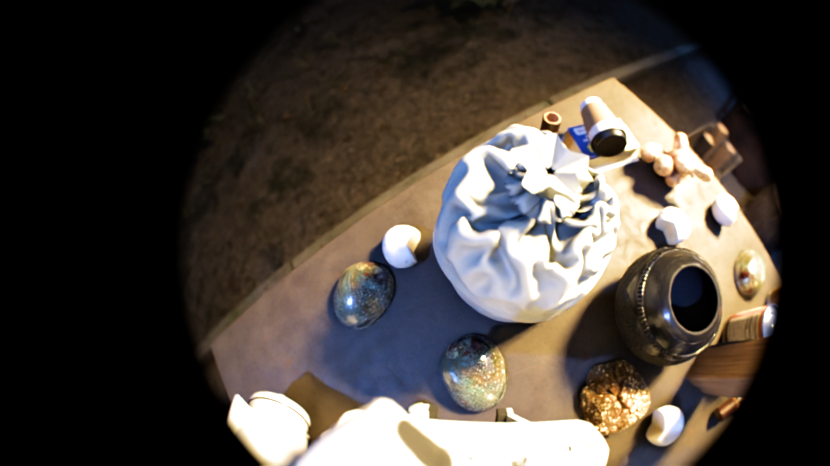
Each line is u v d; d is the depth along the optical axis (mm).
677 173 447
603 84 573
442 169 509
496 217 236
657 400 369
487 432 188
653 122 535
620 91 566
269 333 426
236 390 390
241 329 429
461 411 384
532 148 216
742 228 451
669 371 382
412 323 428
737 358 277
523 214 236
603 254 265
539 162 219
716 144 1383
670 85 1841
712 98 1819
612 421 339
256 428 257
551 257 247
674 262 319
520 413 380
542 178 214
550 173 239
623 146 426
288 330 428
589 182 267
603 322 415
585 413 368
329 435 92
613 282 434
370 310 415
